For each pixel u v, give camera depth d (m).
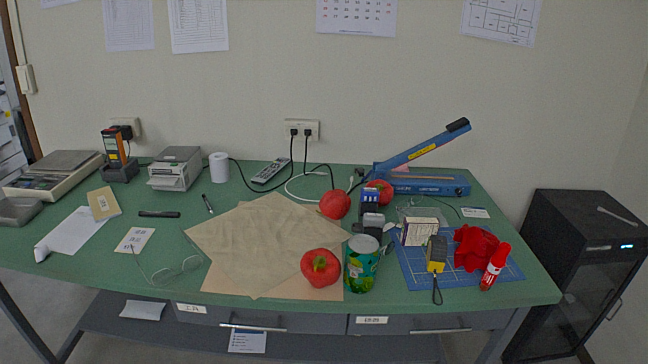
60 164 0.963
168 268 0.666
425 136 1.152
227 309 0.685
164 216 0.832
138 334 1.159
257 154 1.197
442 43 0.995
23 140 2.775
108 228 0.772
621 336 1.015
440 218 0.889
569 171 1.205
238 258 0.712
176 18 0.965
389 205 0.945
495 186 1.244
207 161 1.169
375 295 0.632
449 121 1.122
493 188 1.249
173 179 0.916
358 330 0.711
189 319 0.712
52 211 0.815
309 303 0.610
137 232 0.768
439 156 1.188
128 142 1.119
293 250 0.747
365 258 0.585
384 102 1.097
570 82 1.029
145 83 1.069
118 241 0.730
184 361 1.257
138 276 0.634
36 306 1.370
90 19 0.951
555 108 1.080
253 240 0.773
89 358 1.180
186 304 0.682
